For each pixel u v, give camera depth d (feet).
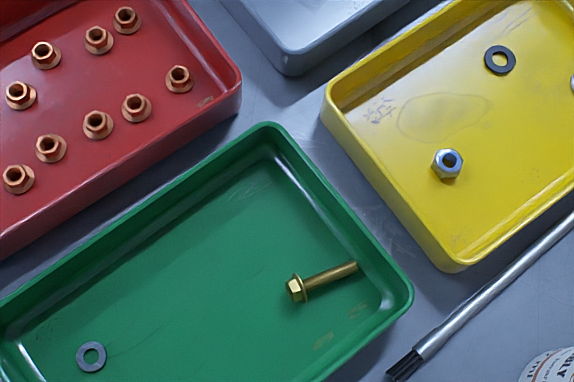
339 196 1.191
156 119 1.326
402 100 1.374
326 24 1.414
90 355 1.187
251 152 1.306
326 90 1.252
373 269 1.257
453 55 1.412
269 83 1.376
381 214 1.309
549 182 1.342
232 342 1.209
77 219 1.266
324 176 1.203
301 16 1.416
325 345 1.219
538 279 1.292
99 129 1.282
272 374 1.198
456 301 1.269
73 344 1.190
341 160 1.337
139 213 1.173
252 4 1.416
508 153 1.355
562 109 1.392
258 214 1.283
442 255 1.201
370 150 1.220
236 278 1.244
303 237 1.275
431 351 1.209
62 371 1.176
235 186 1.296
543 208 1.210
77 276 1.217
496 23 1.442
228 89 1.349
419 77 1.392
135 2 1.399
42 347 1.185
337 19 1.419
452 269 1.227
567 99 1.400
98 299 1.216
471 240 1.296
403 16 1.443
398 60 1.388
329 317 1.234
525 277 1.291
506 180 1.337
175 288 1.231
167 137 1.217
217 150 1.204
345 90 1.344
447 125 1.364
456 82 1.394
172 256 1.248
